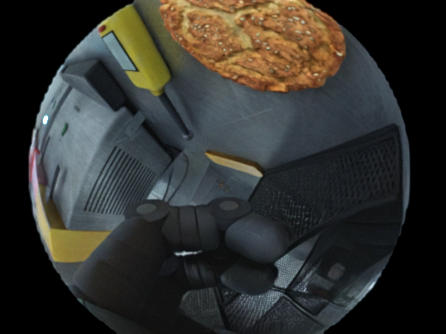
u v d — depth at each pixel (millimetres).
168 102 163
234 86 108
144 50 87
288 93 86
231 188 525
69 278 212
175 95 167
